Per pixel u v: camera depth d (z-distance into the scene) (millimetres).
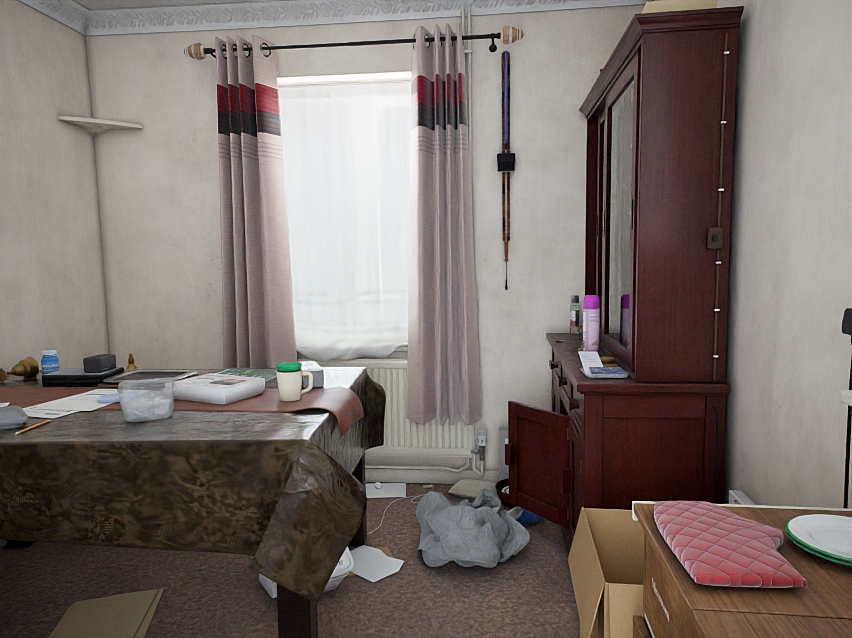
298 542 1604
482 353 3303
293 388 2093
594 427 2030
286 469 1663
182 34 3305
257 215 3257
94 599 2309
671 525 1081
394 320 3410
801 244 1540
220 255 3406
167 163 3385
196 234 3408
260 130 3109
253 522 1697
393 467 3385
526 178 3186
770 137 1712
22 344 2898
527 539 2509
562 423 2498
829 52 1418
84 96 3345
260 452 1665
